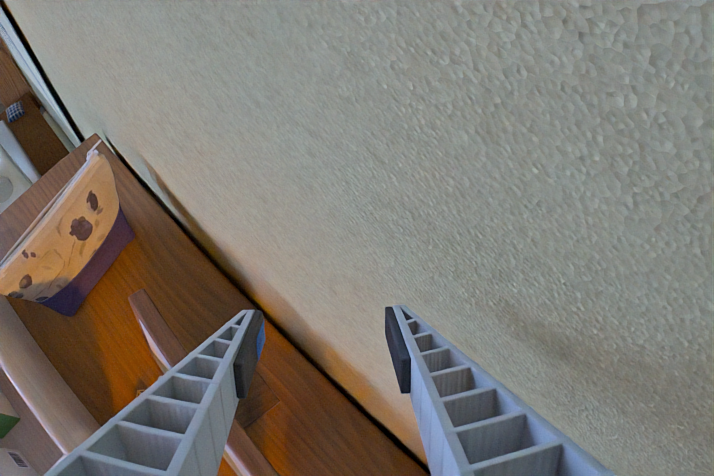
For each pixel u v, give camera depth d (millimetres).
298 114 140
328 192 162
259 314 126
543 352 126
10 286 373
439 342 104
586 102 67
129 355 444
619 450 128
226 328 115
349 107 117
